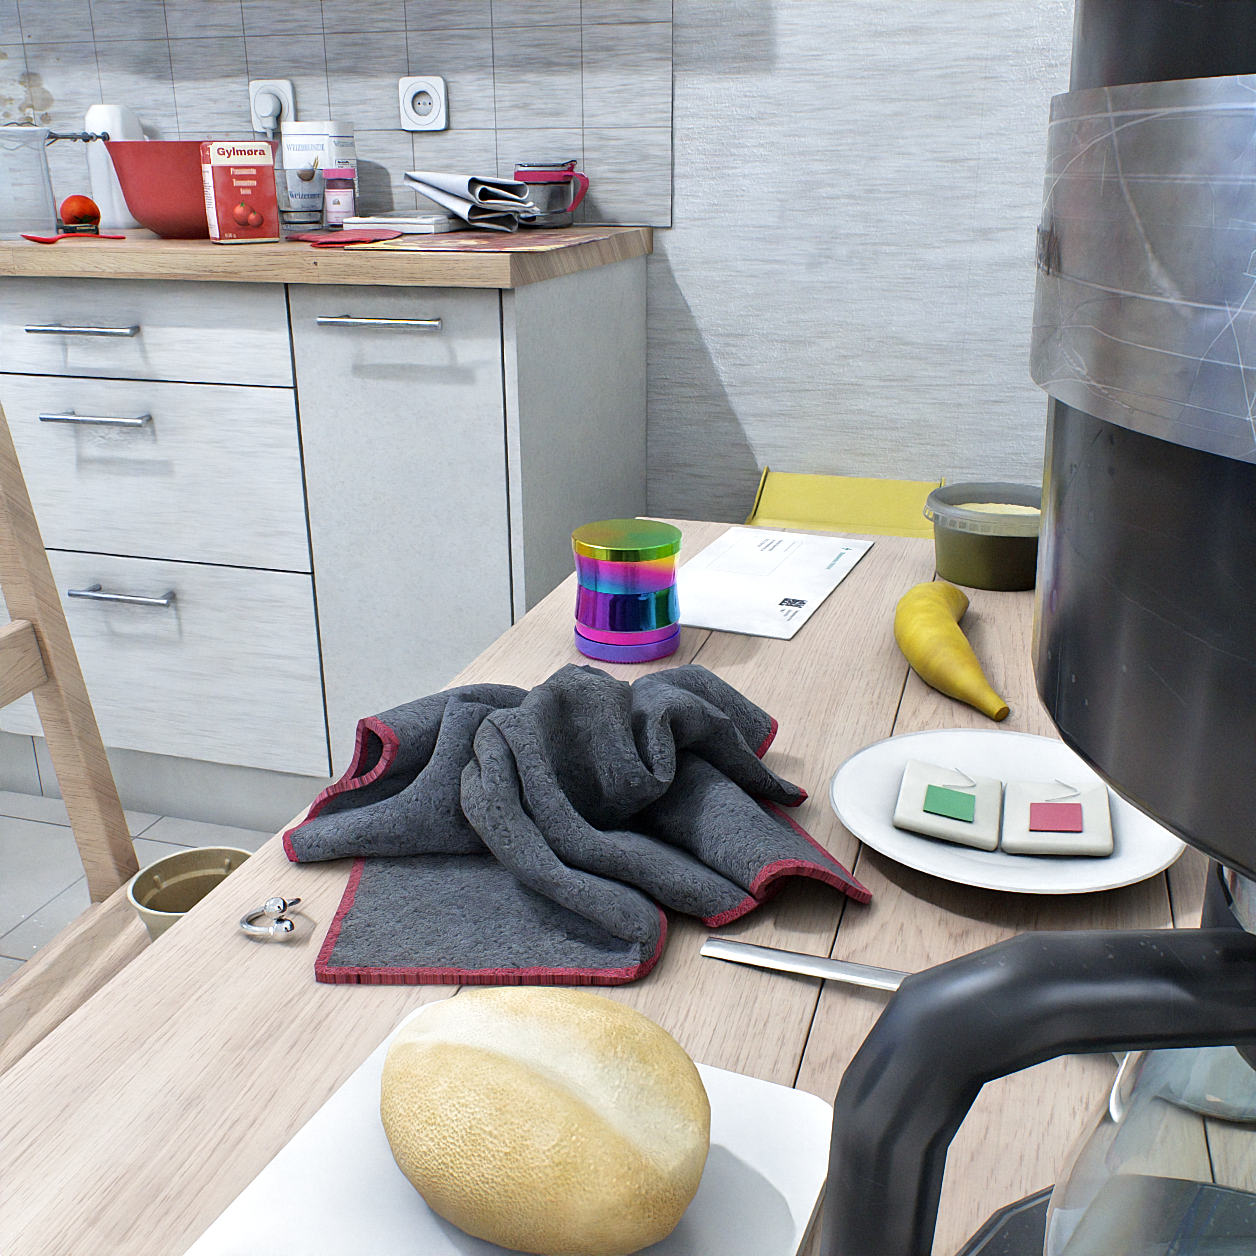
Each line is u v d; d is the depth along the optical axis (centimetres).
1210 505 13.5
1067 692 16.8
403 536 175.6
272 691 190.7
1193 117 12.6
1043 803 54.2
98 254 170.7
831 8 191.8
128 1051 41.9
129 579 191.6
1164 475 14.1
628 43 201.1
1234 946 17.7
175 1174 36.9
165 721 198.6
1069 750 58.9
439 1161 32.7
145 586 191.2
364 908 49.1
